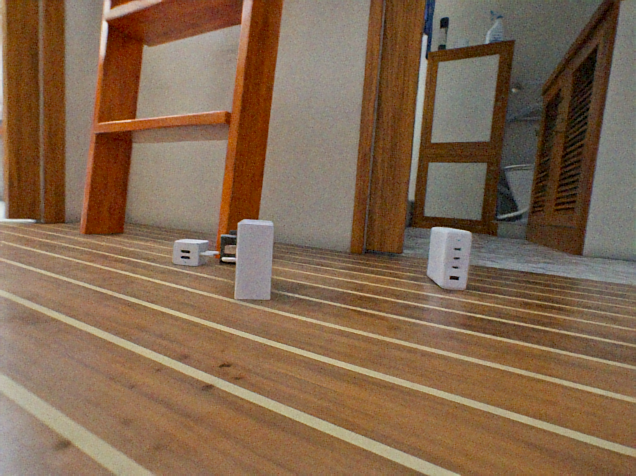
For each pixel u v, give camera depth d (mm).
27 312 231
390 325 261
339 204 712
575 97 1308
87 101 919
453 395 164
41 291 281
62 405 134
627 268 767
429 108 2290
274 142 781
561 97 1339
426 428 136
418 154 2552
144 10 612
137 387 150
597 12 1037
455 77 2209
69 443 114
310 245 750
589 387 182
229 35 829
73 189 909
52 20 815
